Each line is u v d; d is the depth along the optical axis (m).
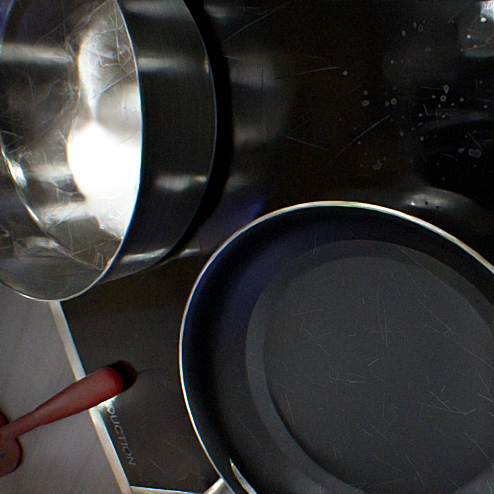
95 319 0.375
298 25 0.252
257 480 0.320
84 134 0.319
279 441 0.328
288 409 0.322
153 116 0.234
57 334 0.404
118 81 0.297
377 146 0.257
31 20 0.308
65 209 0.346
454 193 0.251
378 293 0.276
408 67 0.240
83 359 0.395
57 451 0.460
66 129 0.324
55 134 0.329
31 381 0.441
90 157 0.323
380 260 0.270
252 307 0.302
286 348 0.308
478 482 0.287
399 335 0.278
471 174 0.245
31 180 0.351
